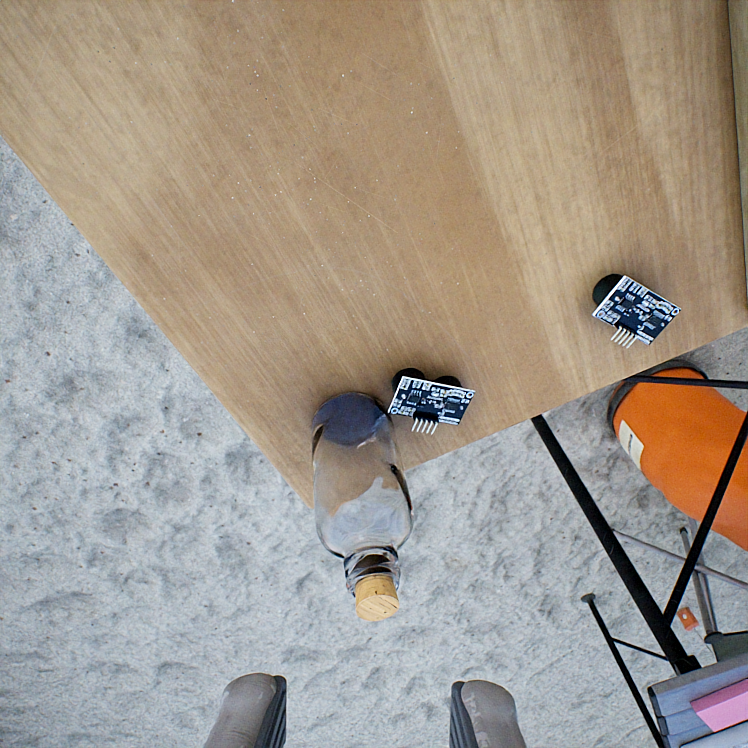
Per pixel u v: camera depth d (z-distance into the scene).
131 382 1.086
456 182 0.201
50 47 0.161
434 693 2.061
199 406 1.142
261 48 0.168
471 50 0.176
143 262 0.202
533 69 0.182
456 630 1.810
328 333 0.231
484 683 0.115
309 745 2.188
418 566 1.572
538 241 0.219
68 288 0.957
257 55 0.169
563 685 2.174
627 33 0.179
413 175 0.197
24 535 1.293
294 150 0.187
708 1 0.177
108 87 0.169
